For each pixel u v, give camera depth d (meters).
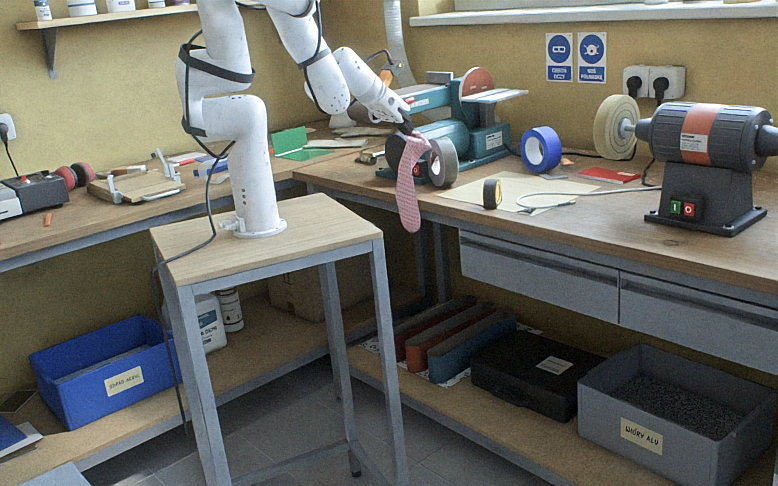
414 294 3.018
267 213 1.654
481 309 2.663
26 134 2.475
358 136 2.823
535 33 2.328
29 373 2.639
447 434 2.416
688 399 2.016
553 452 1.961
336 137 2.844
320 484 2.235
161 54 2.733
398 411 1.772
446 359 2.324
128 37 2.639
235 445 2.469
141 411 2.351
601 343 2.501
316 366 2.929
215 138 1.595
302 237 1.623
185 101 1.525
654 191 1.819
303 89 3.181
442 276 2.894
